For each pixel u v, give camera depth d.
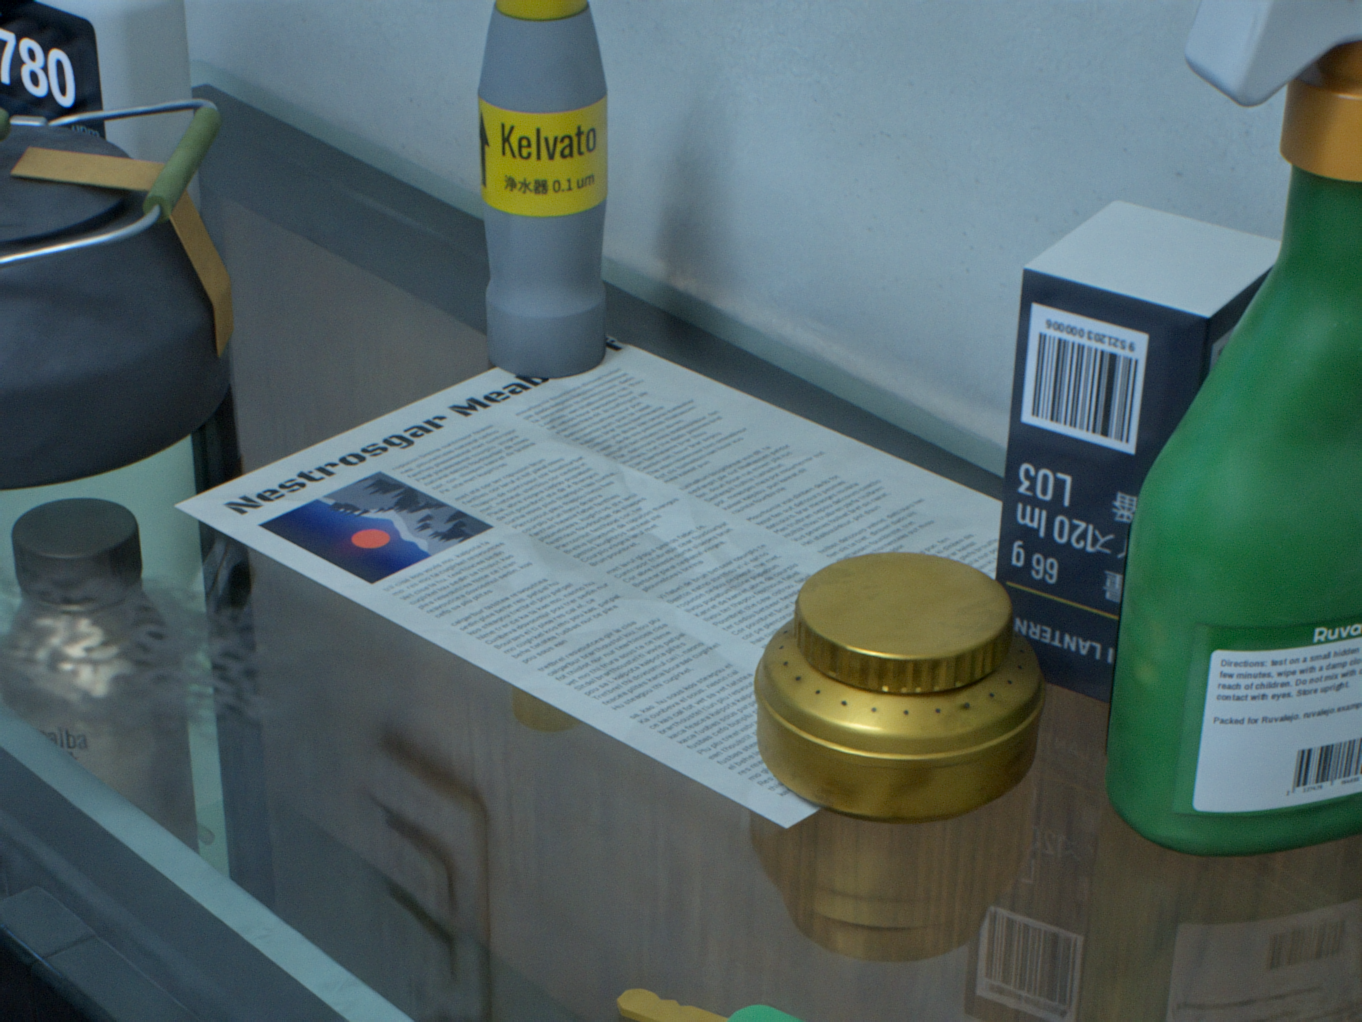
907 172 0.931
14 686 0.824
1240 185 0.833
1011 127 0.891
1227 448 0.702
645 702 0.815
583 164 0.932
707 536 0.887
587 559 0.877
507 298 0.960
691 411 0.951
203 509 0.902
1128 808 0.758
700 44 0.982
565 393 0.961
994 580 0.776
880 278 0.958
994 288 0.921
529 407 0.954
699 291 1.028
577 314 0.959
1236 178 0.833
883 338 0.967
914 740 0.750
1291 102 0.671
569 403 0.956
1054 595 0.805
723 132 0.989
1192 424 0.711
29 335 0.890
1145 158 0.856
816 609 0.765
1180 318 0.744
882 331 0.966
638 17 1.000
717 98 0.985
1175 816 0.748
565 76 0.916
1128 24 0.842
